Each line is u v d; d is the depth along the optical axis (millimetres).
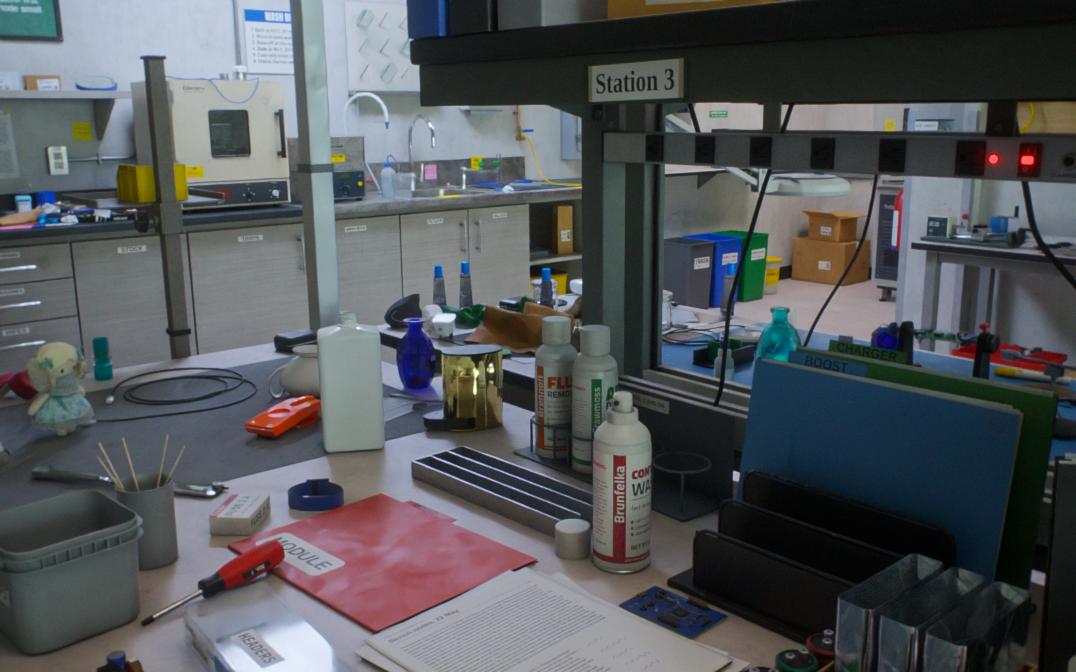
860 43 829
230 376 1943
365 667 931
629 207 1597
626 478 1088
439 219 4915
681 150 1322
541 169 6119
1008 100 1027
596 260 1544
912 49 796
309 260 2348
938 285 3876
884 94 820
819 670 783
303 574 1109
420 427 1633
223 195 2163
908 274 4422
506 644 955
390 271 4780
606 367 1382
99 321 3940
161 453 1517
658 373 1611
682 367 1995
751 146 1231
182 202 2108
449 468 1396
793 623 980
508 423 1653
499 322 2208
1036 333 4125
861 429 1035
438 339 2264
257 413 1715
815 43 861
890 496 1011
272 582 1101
